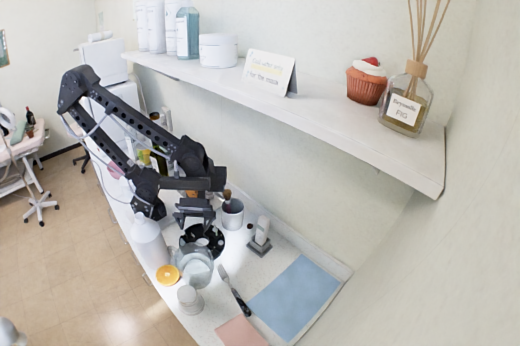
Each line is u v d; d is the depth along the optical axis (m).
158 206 0.724
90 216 1.660
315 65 0.447
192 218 0.787
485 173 0.076
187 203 0.600
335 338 0.180
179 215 0.603
